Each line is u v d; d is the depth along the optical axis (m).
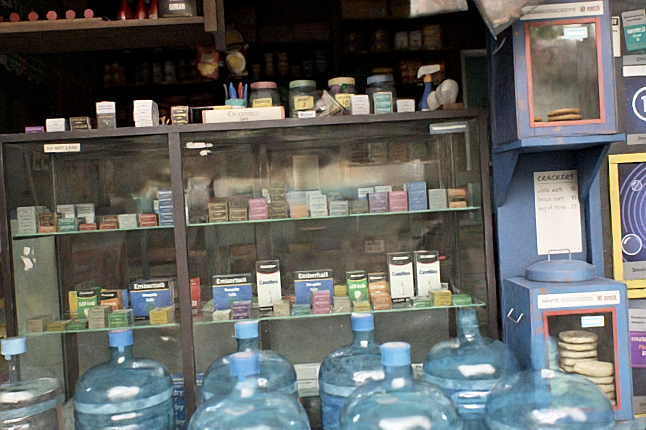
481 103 5.463
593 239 1.910
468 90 5.458
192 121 2.045
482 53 5.414
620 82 1.976
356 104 1.980
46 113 3.950
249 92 5.319
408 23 5.225
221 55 3.654
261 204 1.982
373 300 2.003
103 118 1.968
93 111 4.730
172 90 5.299
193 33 2.146
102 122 1.968
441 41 5.107
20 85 3.366
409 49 5.077
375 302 1.997
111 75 5.107
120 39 2.165
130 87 5.063
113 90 5.141
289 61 5.326
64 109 4.366
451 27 5.369
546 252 1.935
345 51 5.162
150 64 5.290
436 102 2.253
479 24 5.377
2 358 2.292
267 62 5.201
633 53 1.976
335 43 5.064
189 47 5.019
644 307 1.989
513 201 1.930
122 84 5.012
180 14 2.077
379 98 1.982
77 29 2.022
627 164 1.980
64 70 4.093
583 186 1.895
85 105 4.564
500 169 1.867
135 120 1.957
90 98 4.689
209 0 2.032
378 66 5.352
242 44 3.583
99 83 5.029
